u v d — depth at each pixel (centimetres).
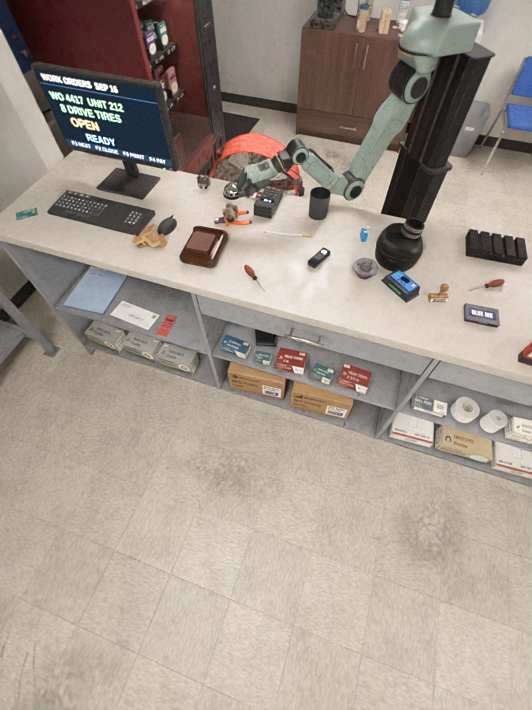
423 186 160.5
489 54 122.5
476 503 187.7
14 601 162.9
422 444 190.7
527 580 169.6
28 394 218.5
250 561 172.5
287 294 130.4
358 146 374.2
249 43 370.3
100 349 222.5
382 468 196.9
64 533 178.0
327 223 151.9
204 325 157.3
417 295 130.3
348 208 157.4
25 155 168.4
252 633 157.8
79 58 201.7
